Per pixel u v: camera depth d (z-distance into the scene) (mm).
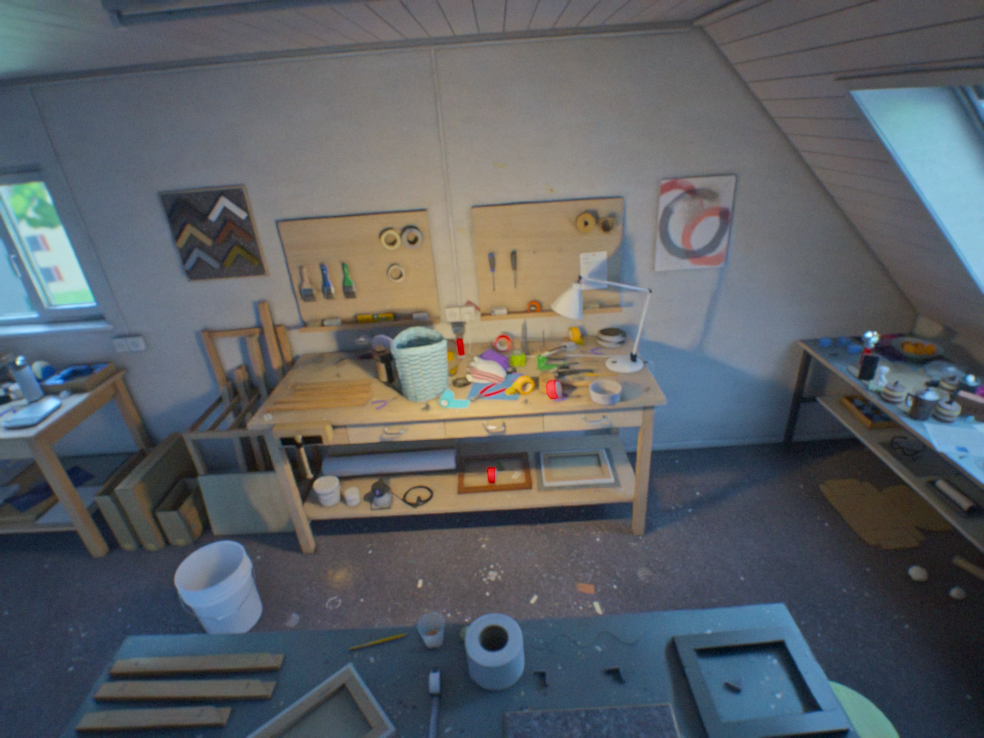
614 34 2391
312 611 2506
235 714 1301
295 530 3014
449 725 1249
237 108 2518
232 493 2930
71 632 2463
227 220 2752
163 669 1402
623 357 2743
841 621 2266
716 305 3025
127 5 1211
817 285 2975
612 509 3013
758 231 2829
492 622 1384
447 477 3034
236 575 2301
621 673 1325
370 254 2832
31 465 3379
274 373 3195
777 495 3020
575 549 2758
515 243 2814
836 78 1836
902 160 1916
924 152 1903
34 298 3036
